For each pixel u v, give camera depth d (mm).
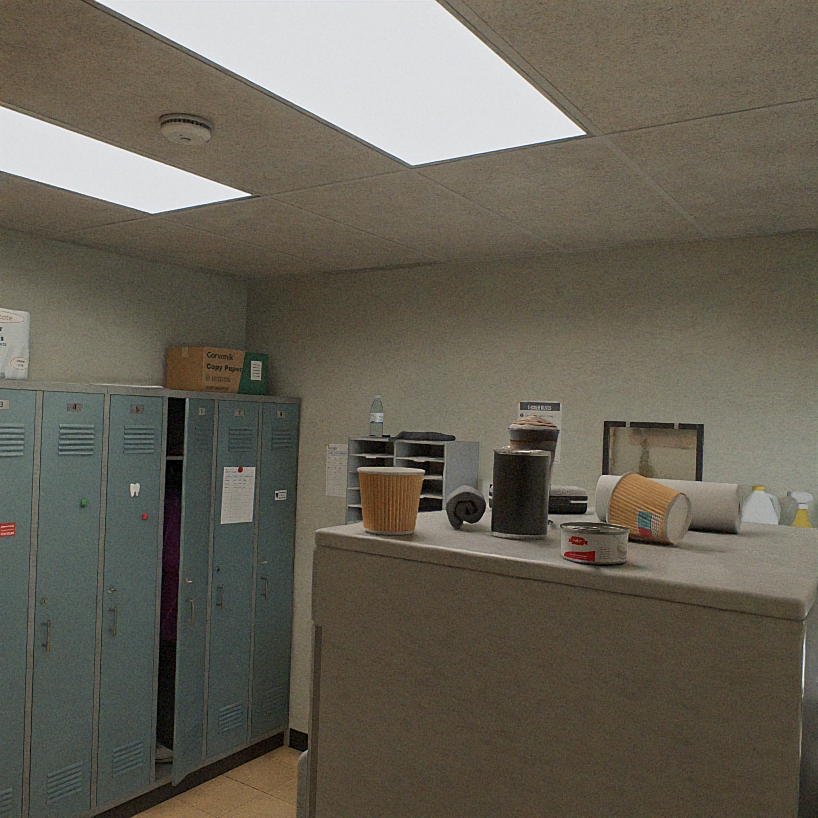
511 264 3586
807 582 772
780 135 1974
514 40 1536
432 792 906
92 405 3210
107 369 3787
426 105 1881
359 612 974
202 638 3717
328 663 999
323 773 999
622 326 3284
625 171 2308
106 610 3288
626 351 3271
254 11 1463
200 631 3692
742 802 717
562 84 1729
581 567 817
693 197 2538
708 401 3078
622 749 782
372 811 954
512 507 992
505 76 1704
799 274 2905
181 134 2008
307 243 3450
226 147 2225
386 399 3964
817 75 1628
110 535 3296
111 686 3316
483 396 3650
